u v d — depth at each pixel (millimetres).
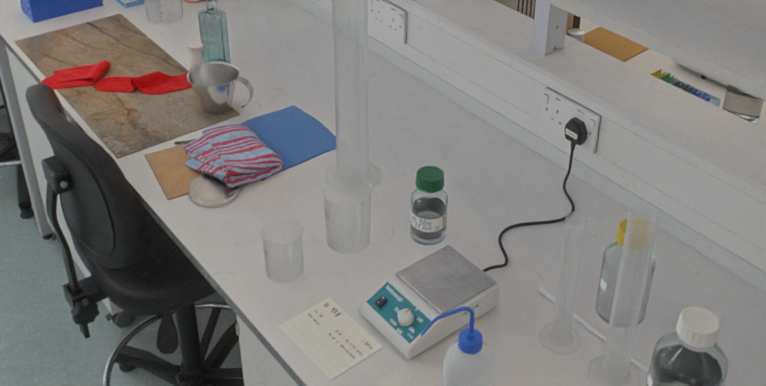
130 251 1759
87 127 1939
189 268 1898
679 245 1630
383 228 1653
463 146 1907
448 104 2064
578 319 1445
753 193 1478
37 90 1786
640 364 1360
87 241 1835
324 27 2417
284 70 2193
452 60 2035
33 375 2457
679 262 1587
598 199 1749
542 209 1716
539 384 1332
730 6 1246
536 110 1855
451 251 1505
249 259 1567
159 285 1848
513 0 2168
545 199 1745
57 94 2062
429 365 1360
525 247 1614
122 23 2404
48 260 2879
